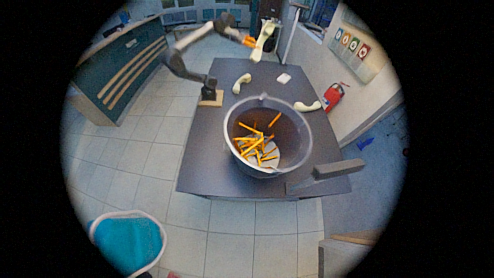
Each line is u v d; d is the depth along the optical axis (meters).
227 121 0.415
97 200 1.034
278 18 2.414
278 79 0.918
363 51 0.585
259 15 2.415
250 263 0.877
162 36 2.195
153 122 1.641
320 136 0.669
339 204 1.129
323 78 1.156
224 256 0.907
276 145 0.623
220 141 0.633
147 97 1.924
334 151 0.620
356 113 0.751
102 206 1.011
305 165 0.577
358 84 0.709
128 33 1.307
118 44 1.241
